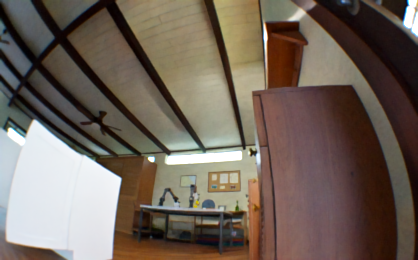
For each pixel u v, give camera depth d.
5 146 0.701
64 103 3.154
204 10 1.727
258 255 0.961
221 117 3.763
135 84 2.851
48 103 2.997
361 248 0.205
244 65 2.513
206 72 2.663
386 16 0.157
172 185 4.789
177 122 3.960
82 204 0.952
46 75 2.140
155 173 5.103
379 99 0.270
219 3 1.639
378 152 0.291
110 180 1.378
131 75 2.652
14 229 0.296
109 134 4.224
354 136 0.332
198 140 4.513
